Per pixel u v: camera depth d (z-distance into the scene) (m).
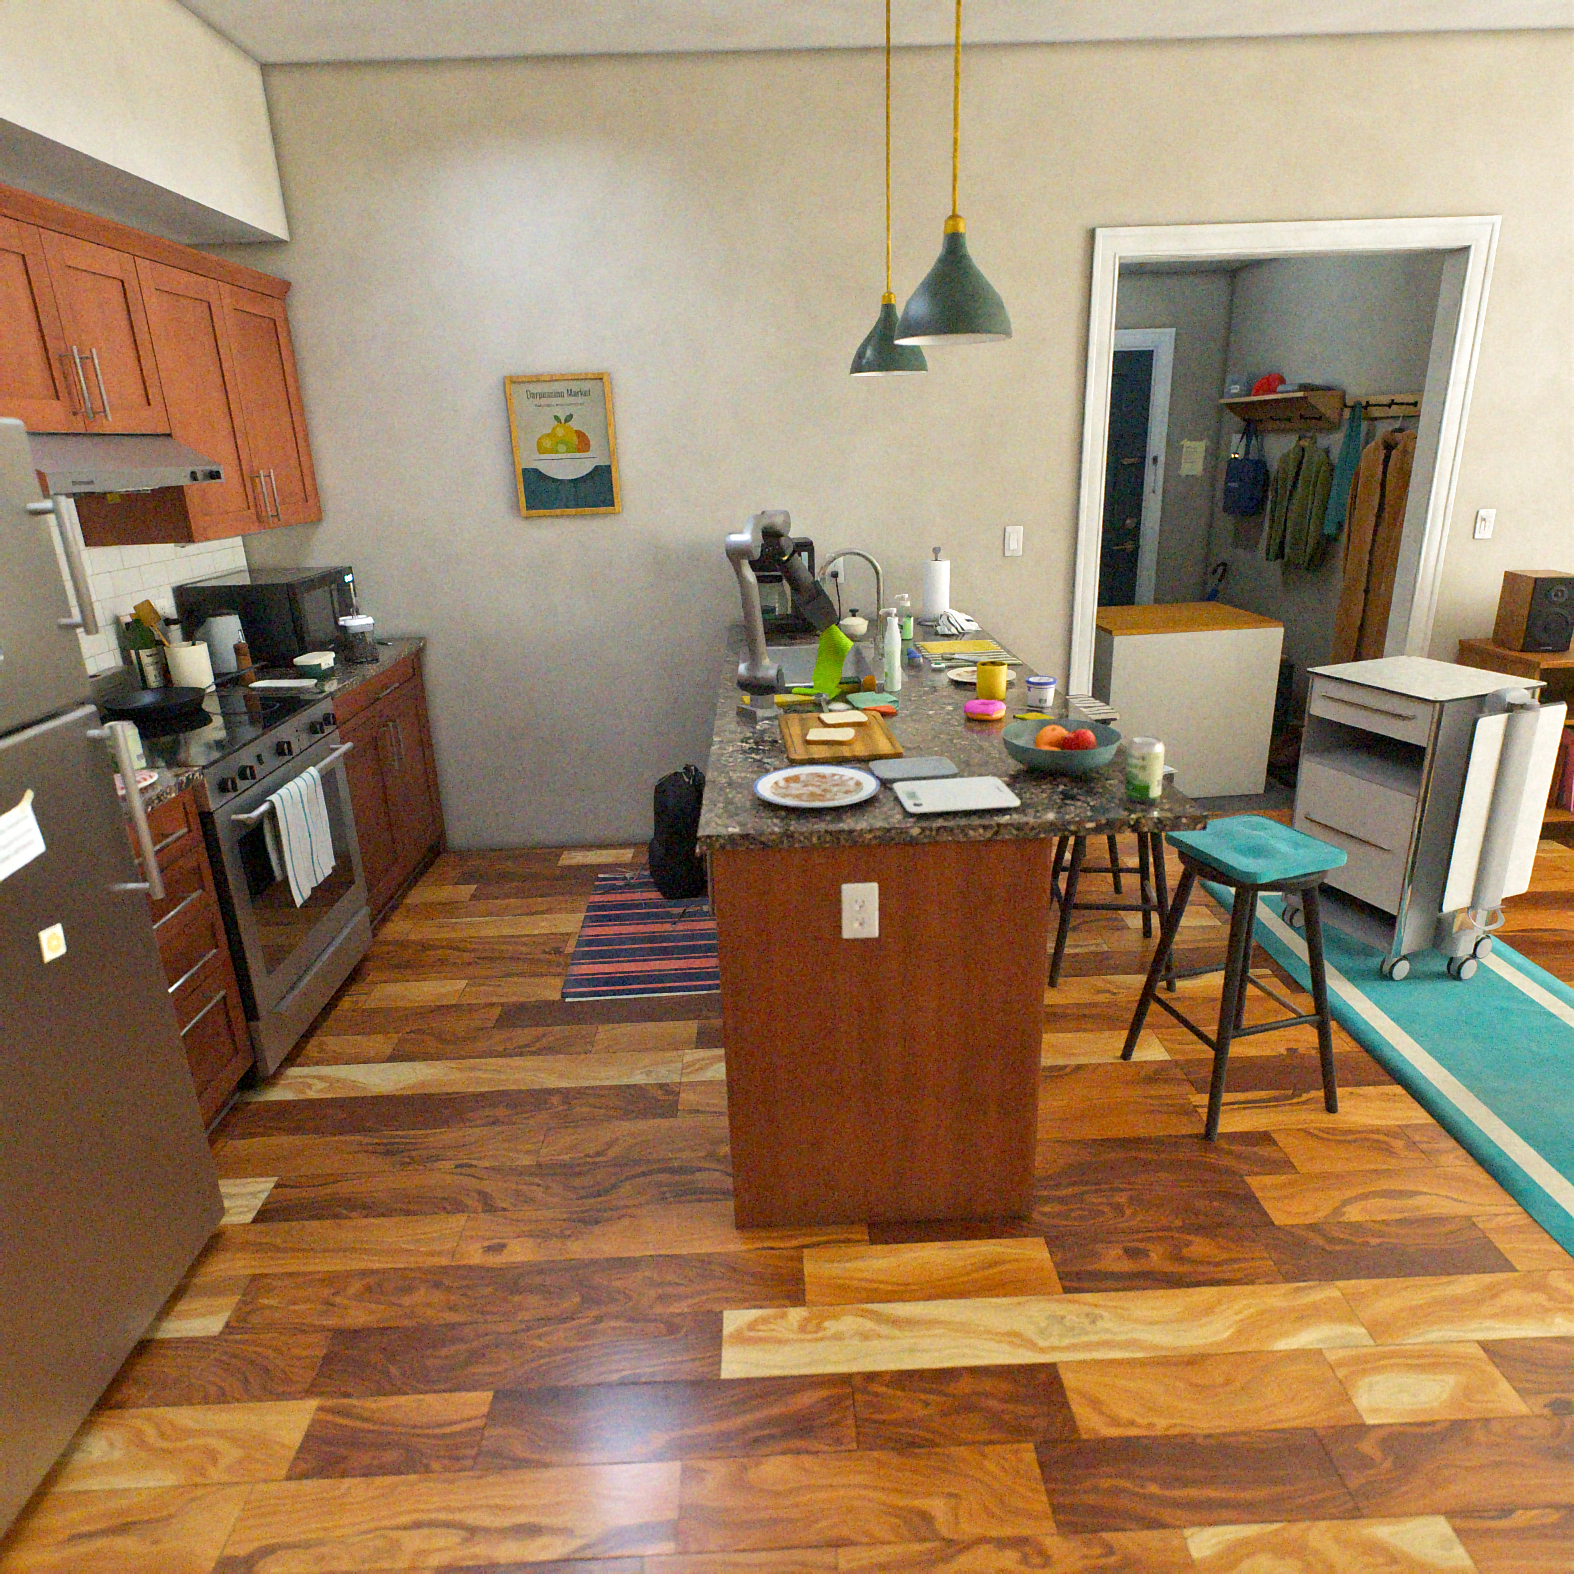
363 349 3.654
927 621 3.865
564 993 3.117
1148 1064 2.674
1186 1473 1.625
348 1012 3.058
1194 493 6.141
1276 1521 1.549
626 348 3.678
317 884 2.804
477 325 3.640
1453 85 3.491
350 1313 1.983
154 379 2.797
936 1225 2.153
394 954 3.403
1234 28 3.351
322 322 3.622
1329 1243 2.070
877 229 3.580
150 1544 1.572
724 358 3.698
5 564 1.629
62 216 2.420
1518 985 2.980
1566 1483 1.590
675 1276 2.044
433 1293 2.023
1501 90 3.500
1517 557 4.012
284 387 3.584
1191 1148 2.357
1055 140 3.509
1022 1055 2.045
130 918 1.908
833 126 3.476
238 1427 1.757
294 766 2.849
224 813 2.476
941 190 3.547
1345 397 4.729
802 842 1.870
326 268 3.568
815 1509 1.589
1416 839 2.861
